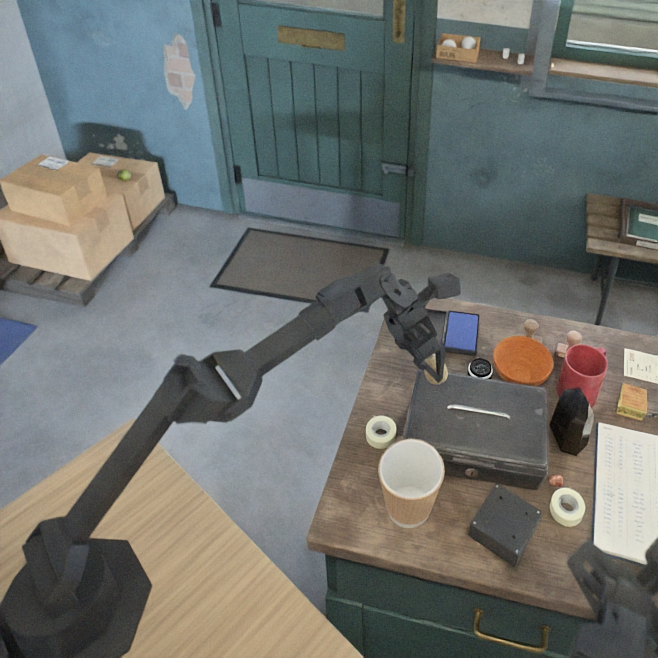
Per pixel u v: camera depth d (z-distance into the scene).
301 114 2.835
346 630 1.184
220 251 2.980
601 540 1.016
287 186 3.064
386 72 2.624
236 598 0.943
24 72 2.912
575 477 1.116
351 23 2.538
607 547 1.007
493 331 1.392
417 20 2.472
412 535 1.019
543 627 1.022
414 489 1.080
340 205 3.060
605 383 1.289
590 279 2.945
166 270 2.855
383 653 1.224
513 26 2.407
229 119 2.919
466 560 0.992
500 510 1.024
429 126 2.705
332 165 2.953
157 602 0.933
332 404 2.313
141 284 2.774
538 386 1.275
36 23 2.847
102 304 2.665
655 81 2.426
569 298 2.834
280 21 2.597
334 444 2.180
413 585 1.041
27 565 0.836
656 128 2.512
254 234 3.088
